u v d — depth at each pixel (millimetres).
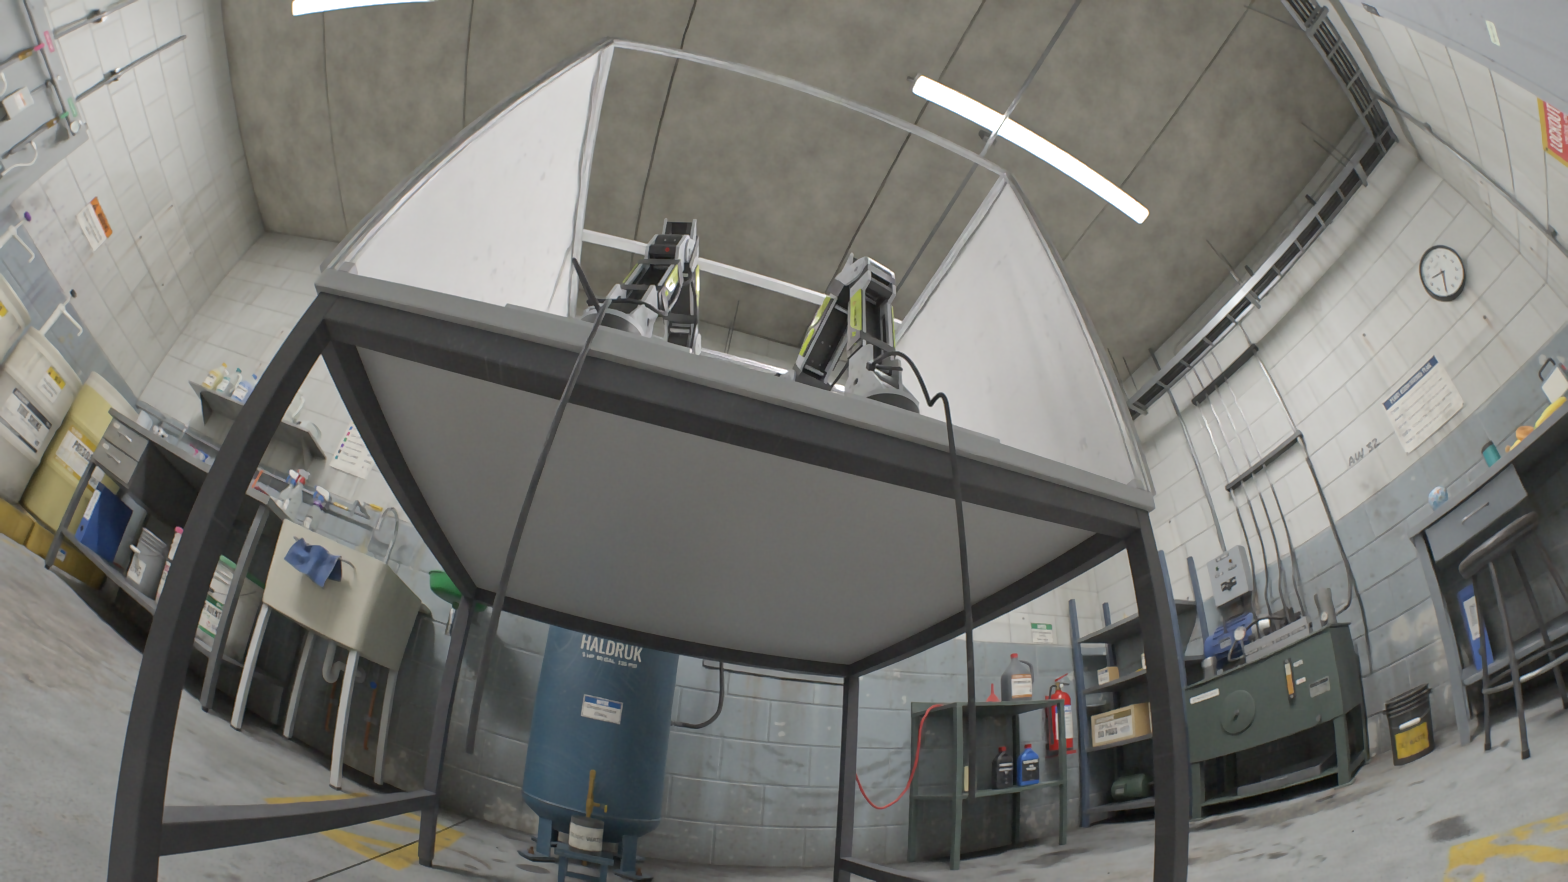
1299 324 1968
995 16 1665
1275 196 1977
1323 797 847
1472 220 705
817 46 1901
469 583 1115
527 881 912
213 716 757
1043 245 1055
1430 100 556
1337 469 1638
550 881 978
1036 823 2184
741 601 1017
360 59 1592
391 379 519
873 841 1951
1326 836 540
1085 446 853
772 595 975
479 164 714
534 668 1932
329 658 1296
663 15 1762
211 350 1804
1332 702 1055
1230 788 1569
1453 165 669
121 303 1037
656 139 2332
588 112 1159
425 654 1752
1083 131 2056
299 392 1879
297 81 1534
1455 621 755
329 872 425
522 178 932
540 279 1323
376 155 2144
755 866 1746
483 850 1052
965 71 1925
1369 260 1433
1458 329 893
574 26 1758
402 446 645
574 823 1126
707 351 1928
